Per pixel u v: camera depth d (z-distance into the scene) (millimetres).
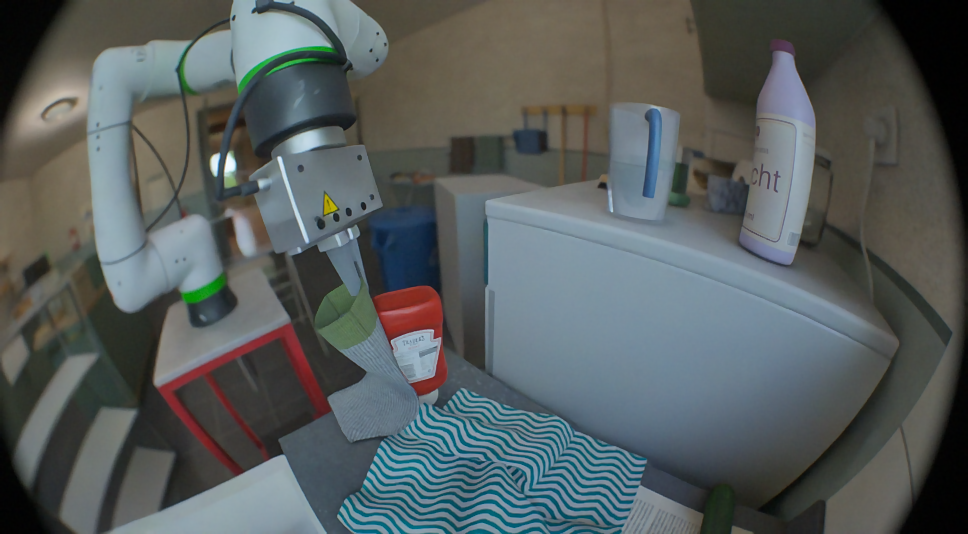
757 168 173
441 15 1982
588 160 1828
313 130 185
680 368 239
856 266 156
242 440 1072
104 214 192
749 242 199
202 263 462
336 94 181
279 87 150
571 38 1480
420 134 2947
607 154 1665
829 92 163
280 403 1354
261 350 1760
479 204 1261
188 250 418
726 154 868
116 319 990
